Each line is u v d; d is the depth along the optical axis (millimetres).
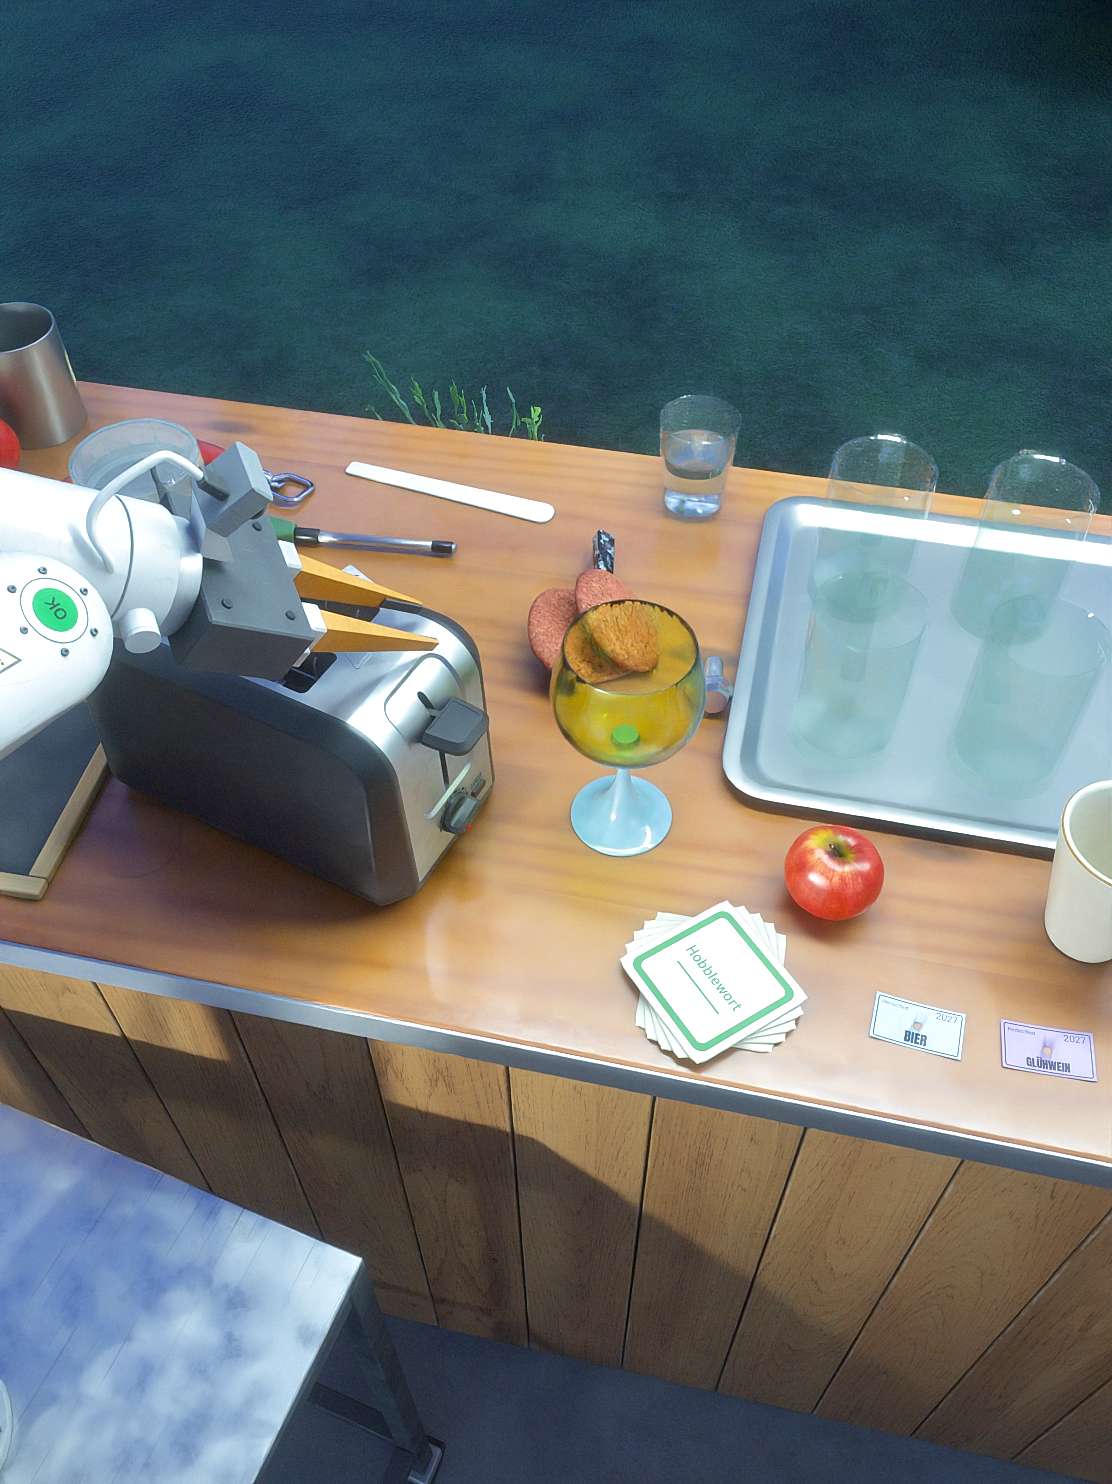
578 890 932
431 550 1162
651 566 1159
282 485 1228
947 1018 862
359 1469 1530
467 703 848
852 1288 1198
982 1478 1520
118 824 973
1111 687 1058
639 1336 1457
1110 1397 1267
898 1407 1446
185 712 857
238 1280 943
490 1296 1466
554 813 978
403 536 1188
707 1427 1557
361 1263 953
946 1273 1121
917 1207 1031
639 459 1261
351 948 902
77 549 630
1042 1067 839
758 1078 836
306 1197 1355
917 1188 1005
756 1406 1572
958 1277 1122
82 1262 952
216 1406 888
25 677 532
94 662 563
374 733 805
